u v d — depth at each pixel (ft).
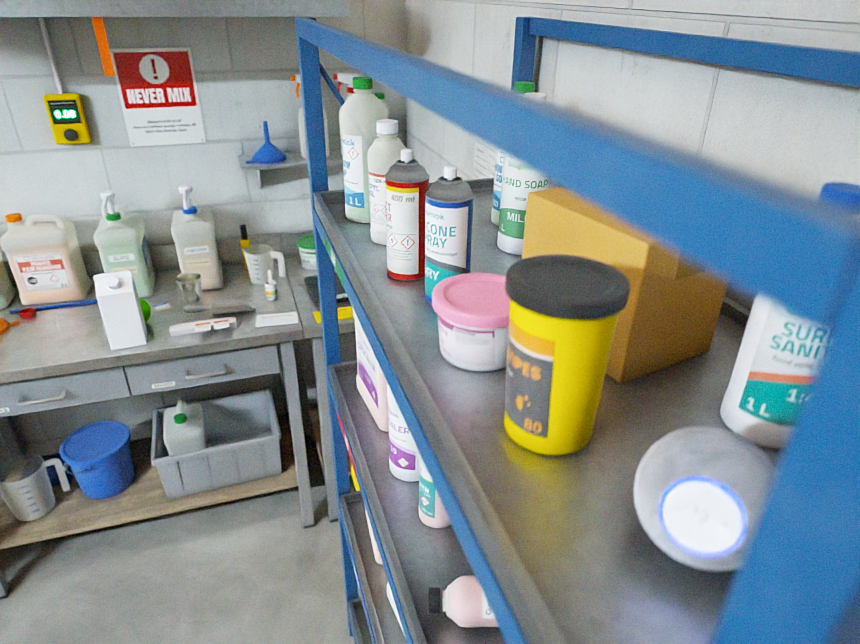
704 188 0.670
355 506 5.408
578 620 1.426
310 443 9.124
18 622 6.531
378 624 4.337
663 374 2.338
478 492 1.683
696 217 0.688
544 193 2.481
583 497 1.770
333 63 6.935
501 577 1.526
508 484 1.813
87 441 7.129
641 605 1.463
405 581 3.040
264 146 6.797
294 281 7.166
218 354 6.204
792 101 2.392
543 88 4.216
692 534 1.464
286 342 6.381
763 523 0.657
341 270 3.309
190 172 7.006
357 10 6.757
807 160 2.366
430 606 2.848
